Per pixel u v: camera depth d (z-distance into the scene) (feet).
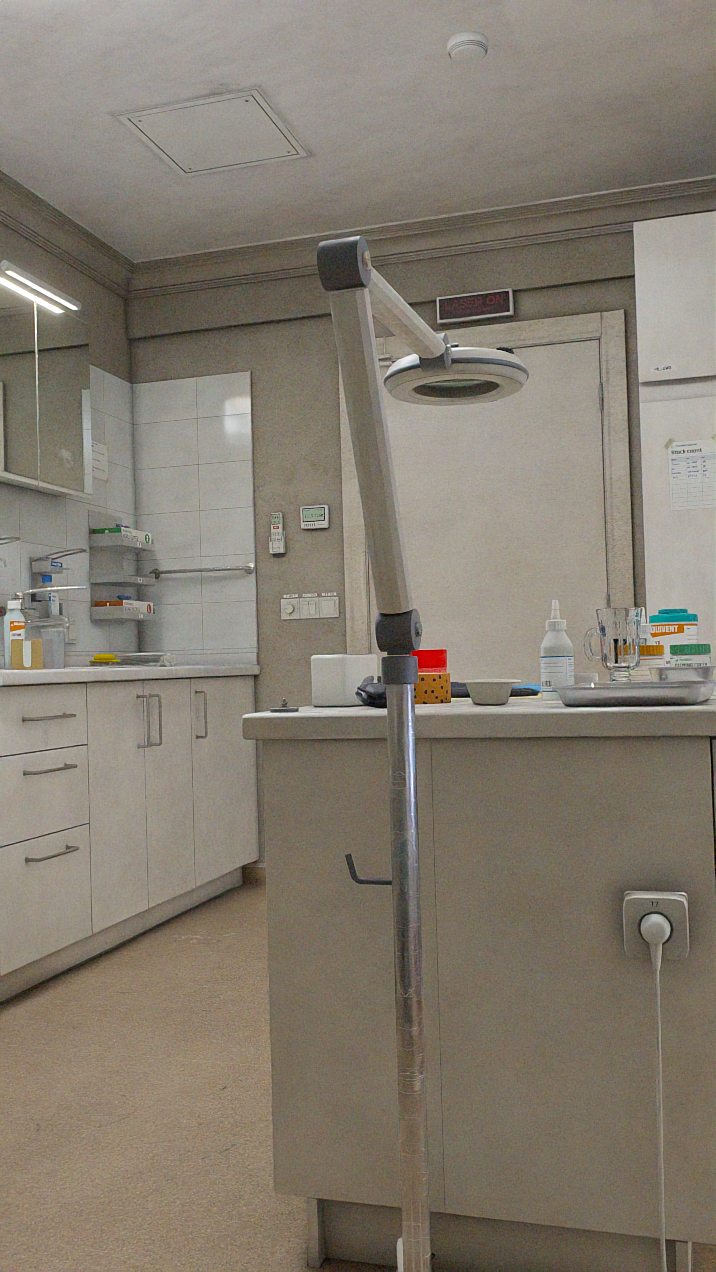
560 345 13.774
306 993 5.355
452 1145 5.140
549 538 13.783
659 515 11.386
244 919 12.769
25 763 9.813
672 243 11.383
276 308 14.778
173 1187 6.195
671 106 11.243
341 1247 5.391
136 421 15.433
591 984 4.967
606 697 5.055
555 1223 5.000
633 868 4.921
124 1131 6.970
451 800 5.162
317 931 5.343
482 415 14.045
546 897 5.030
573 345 13.728
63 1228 5.773
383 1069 5.240
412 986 4.114
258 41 9.865
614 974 4.939
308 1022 5.350
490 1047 5.095
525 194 13.264
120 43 9.834
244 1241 5.589
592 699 5.081
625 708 4.890
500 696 5.519
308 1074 5.347
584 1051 4.973
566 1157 4.990
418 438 14.282
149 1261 5.425
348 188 12.956
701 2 9.468
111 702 11.275
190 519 15.177
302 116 11.231
